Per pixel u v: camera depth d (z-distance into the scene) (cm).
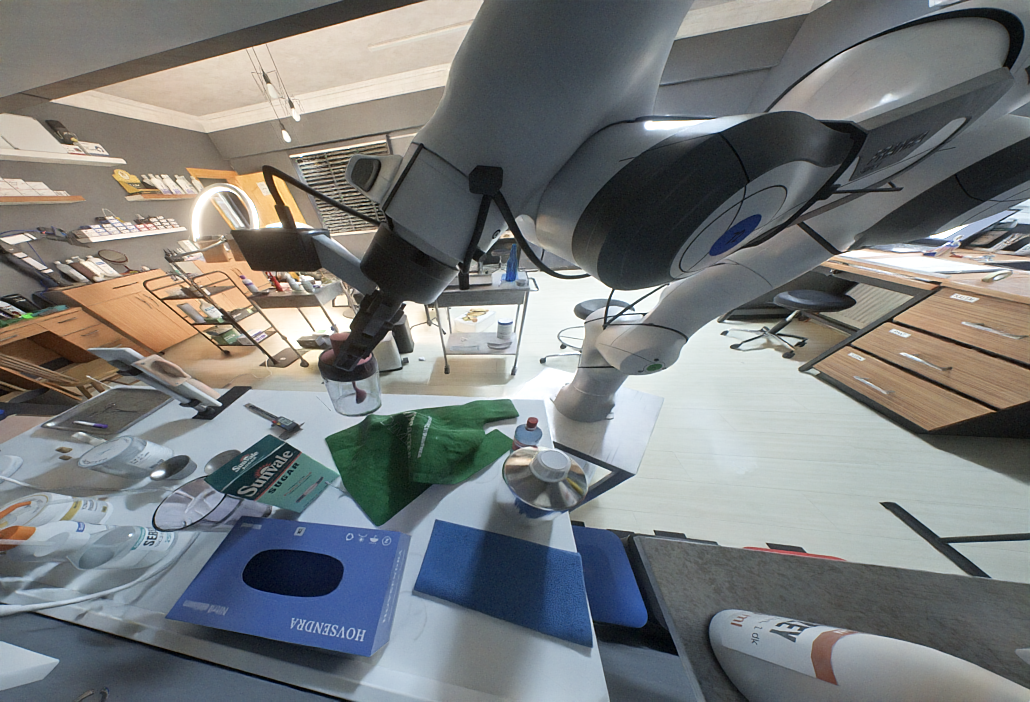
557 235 17.9
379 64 253.9
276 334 301.3
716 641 19.1
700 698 18.0
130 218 279.1
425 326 279.6
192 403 58.2
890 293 165.9
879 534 91.8
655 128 13.0
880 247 152.3
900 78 14.3
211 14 7.5
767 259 34.9
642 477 117.3
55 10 6.8
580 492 24.2
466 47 11.6
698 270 15.0
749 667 16.6
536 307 293.9
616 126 14.9
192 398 59.1
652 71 13.4
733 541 94.1
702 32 238.4
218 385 219.0
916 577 21.6
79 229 245.2
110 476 49.9
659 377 173.3
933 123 12.8
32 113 218.1
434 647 26.8
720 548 24.6
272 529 32.8
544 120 12.3
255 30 8.7
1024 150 20.0
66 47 8.2
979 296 104.6
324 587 29.9
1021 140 20.1
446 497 40.0
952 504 97.2
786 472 113.0
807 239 32.0
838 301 150.7
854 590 21.4
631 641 62.0
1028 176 20.3
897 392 124.6
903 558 85.8
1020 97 17.3
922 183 23.2
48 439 61.1
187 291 205.2
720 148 10.5
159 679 21.1
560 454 23.1
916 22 15.5
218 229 368.0
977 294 105.0
